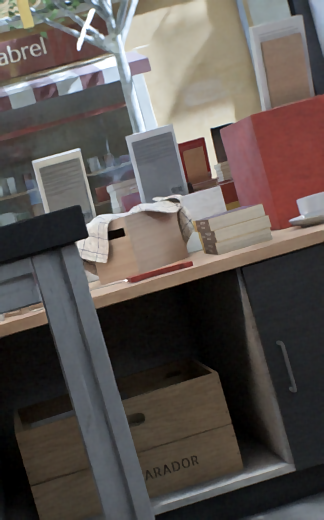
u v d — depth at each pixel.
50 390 2.933
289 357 2.192
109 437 0.744
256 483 2.247
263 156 2.575
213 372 2.278
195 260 2.354
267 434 2.355
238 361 2.447
